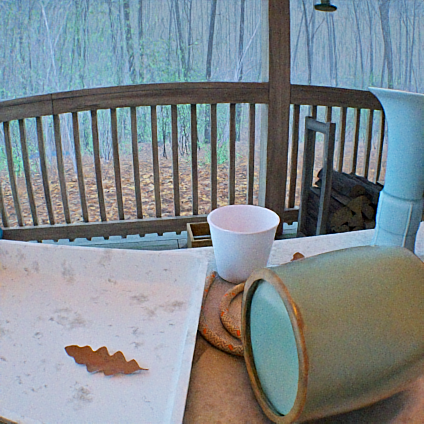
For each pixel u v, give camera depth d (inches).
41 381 9.92
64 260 16.53
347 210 69.24
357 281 7.71
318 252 19.65
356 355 6.71
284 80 73.44
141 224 79.69
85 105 67.60
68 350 11.33
